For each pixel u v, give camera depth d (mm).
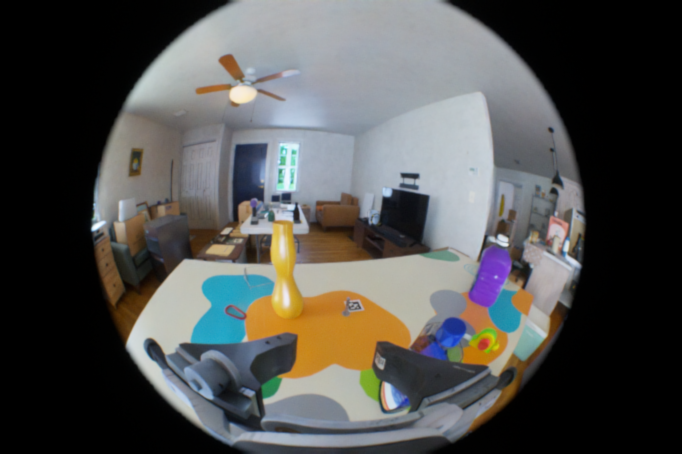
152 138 1064
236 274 537
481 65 405
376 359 87
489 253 397
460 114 1189
